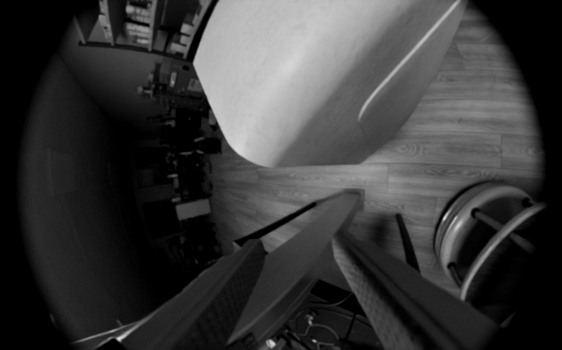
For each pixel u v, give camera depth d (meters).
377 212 0.710
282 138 0.108
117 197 2.101
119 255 1.511
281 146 0.116
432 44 0.052
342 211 0.491
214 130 2.297
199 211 2.799
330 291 0.248
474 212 0.213
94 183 1.144
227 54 0.110
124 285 1.232
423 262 0.489
